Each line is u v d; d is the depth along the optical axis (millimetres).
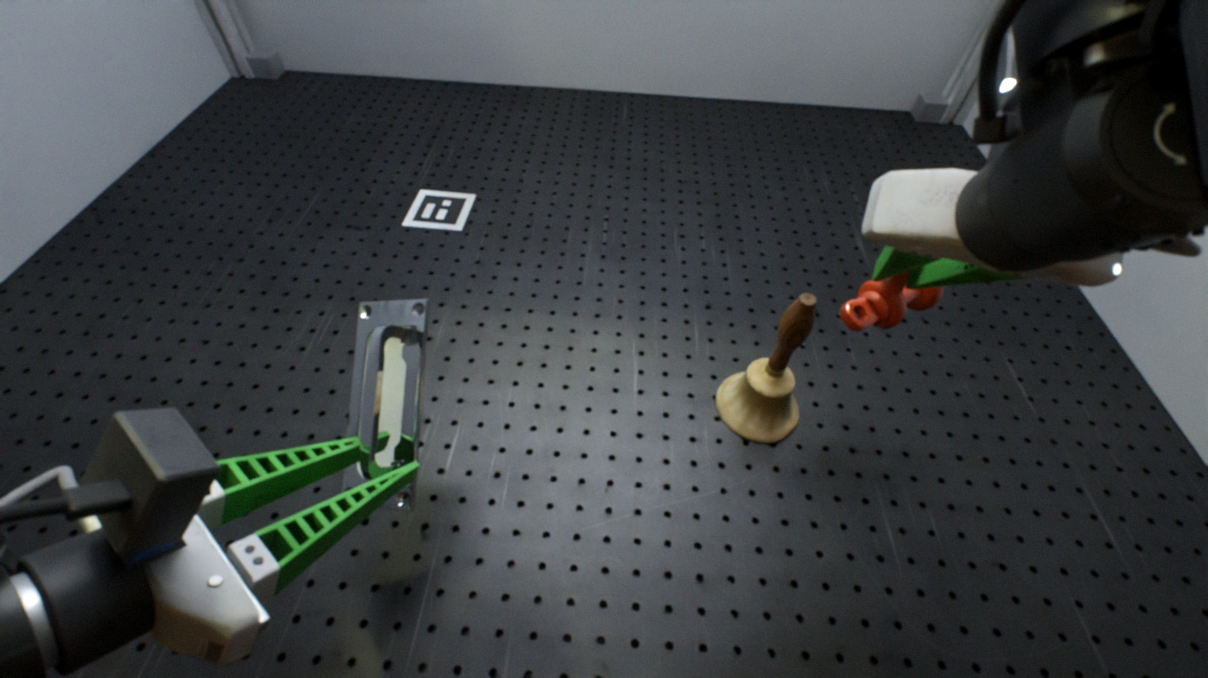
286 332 575
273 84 921
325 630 397
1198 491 497
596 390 543
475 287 629
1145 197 165
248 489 298
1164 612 428
